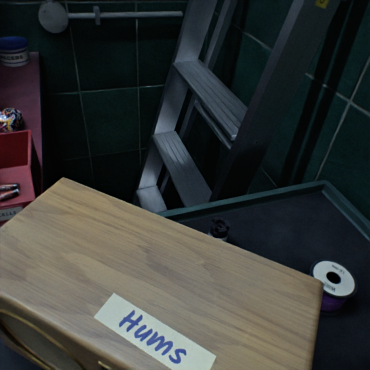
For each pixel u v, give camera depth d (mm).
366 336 385
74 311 226
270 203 550
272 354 213
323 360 361
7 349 349
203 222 507
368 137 506
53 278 245
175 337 217
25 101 728
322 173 617
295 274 261
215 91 699
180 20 1038
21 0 868
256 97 522
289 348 217
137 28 1012
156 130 944
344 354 367
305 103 629
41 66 991
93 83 1078
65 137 1173
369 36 475
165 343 214
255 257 272
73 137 1183
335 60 542
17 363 339
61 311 226
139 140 1289
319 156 617
